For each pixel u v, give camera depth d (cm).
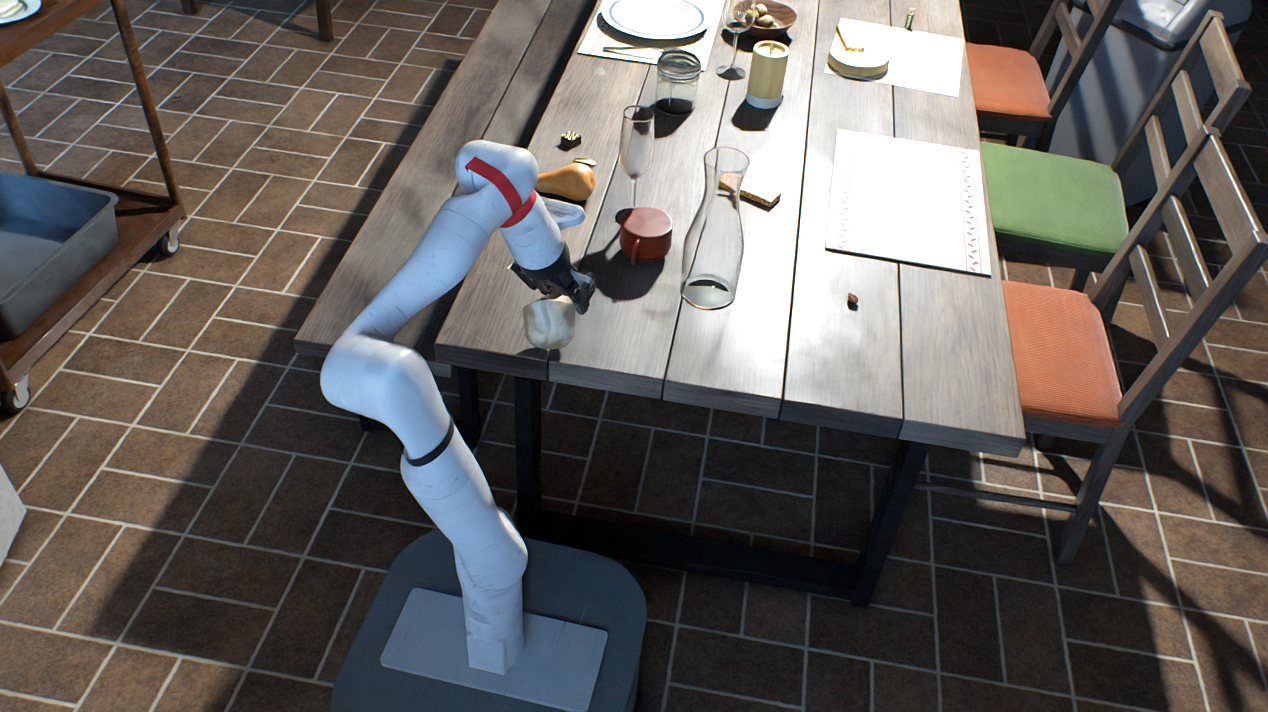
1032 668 206.7
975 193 195.6
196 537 217.4
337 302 208.3
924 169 200.8
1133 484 245.2
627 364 155.3
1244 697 204.9
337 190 314.1
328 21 379.4
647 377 153.7
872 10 255.4
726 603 213.5
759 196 188.6
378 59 376.9
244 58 371.2
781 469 241.8
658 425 249.8
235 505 224.2
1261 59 423.8
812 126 211.4
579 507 229.7
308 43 382.6
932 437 151.9
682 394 154.7
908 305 170.1
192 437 237.7
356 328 117.3
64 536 215.6
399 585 177.4
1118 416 195.8
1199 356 281.6
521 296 165.6
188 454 233.9
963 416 151.6
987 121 286.8
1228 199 178.8
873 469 243.6
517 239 136.5
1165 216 199.6
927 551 226.7
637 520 228.0
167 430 238.8
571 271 146.5
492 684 163.7
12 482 225.0
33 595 204.8
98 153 320.8
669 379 153.5
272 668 196.4
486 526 137.1
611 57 227.4
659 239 169.2
